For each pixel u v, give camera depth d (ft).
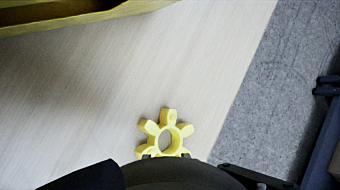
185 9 1.182
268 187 0.478
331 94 5.678
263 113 5.206
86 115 0.998
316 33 5.879
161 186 0.218
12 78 0.866
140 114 1.112
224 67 1.328
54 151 0.951
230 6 1.314
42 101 0.917
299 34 5.574
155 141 1.092
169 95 1.177
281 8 5.215
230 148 4.827
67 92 0.957
